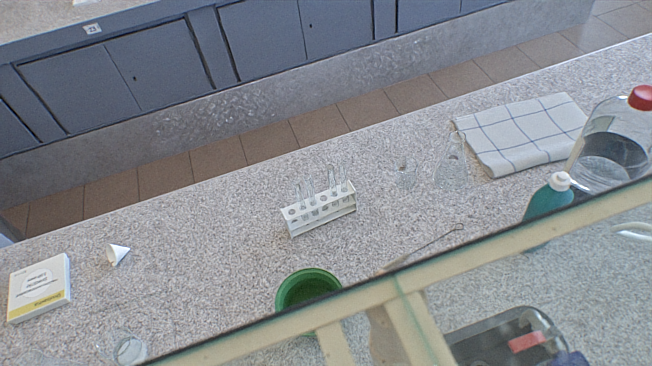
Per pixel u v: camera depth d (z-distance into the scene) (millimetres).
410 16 2339
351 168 1130
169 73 2133
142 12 1862
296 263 977
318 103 2575
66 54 1913
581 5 2678
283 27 2149
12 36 1807
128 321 940
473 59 2704
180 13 1942
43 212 2358
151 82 2138
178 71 2141
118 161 2418
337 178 1115
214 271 990
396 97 2576
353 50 2384
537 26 2688
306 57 2340
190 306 944
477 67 2652
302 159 1171
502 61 2658
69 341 928
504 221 977
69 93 2045
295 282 904
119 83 2088
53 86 1997
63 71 1962
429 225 994
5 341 947
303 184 1117
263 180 1142
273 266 979
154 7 1863
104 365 886
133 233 1087
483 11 2471
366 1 2191
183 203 1127
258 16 2067
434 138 1158
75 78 2003
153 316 940
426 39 2486
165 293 971
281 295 878
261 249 1011
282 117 2565
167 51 2049
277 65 2296
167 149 2466
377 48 2423
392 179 1090
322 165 1149
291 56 2284
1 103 1978
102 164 2399
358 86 2579
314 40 2258
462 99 1238
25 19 1888
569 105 1162
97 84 2057
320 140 2433
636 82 1193
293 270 967
